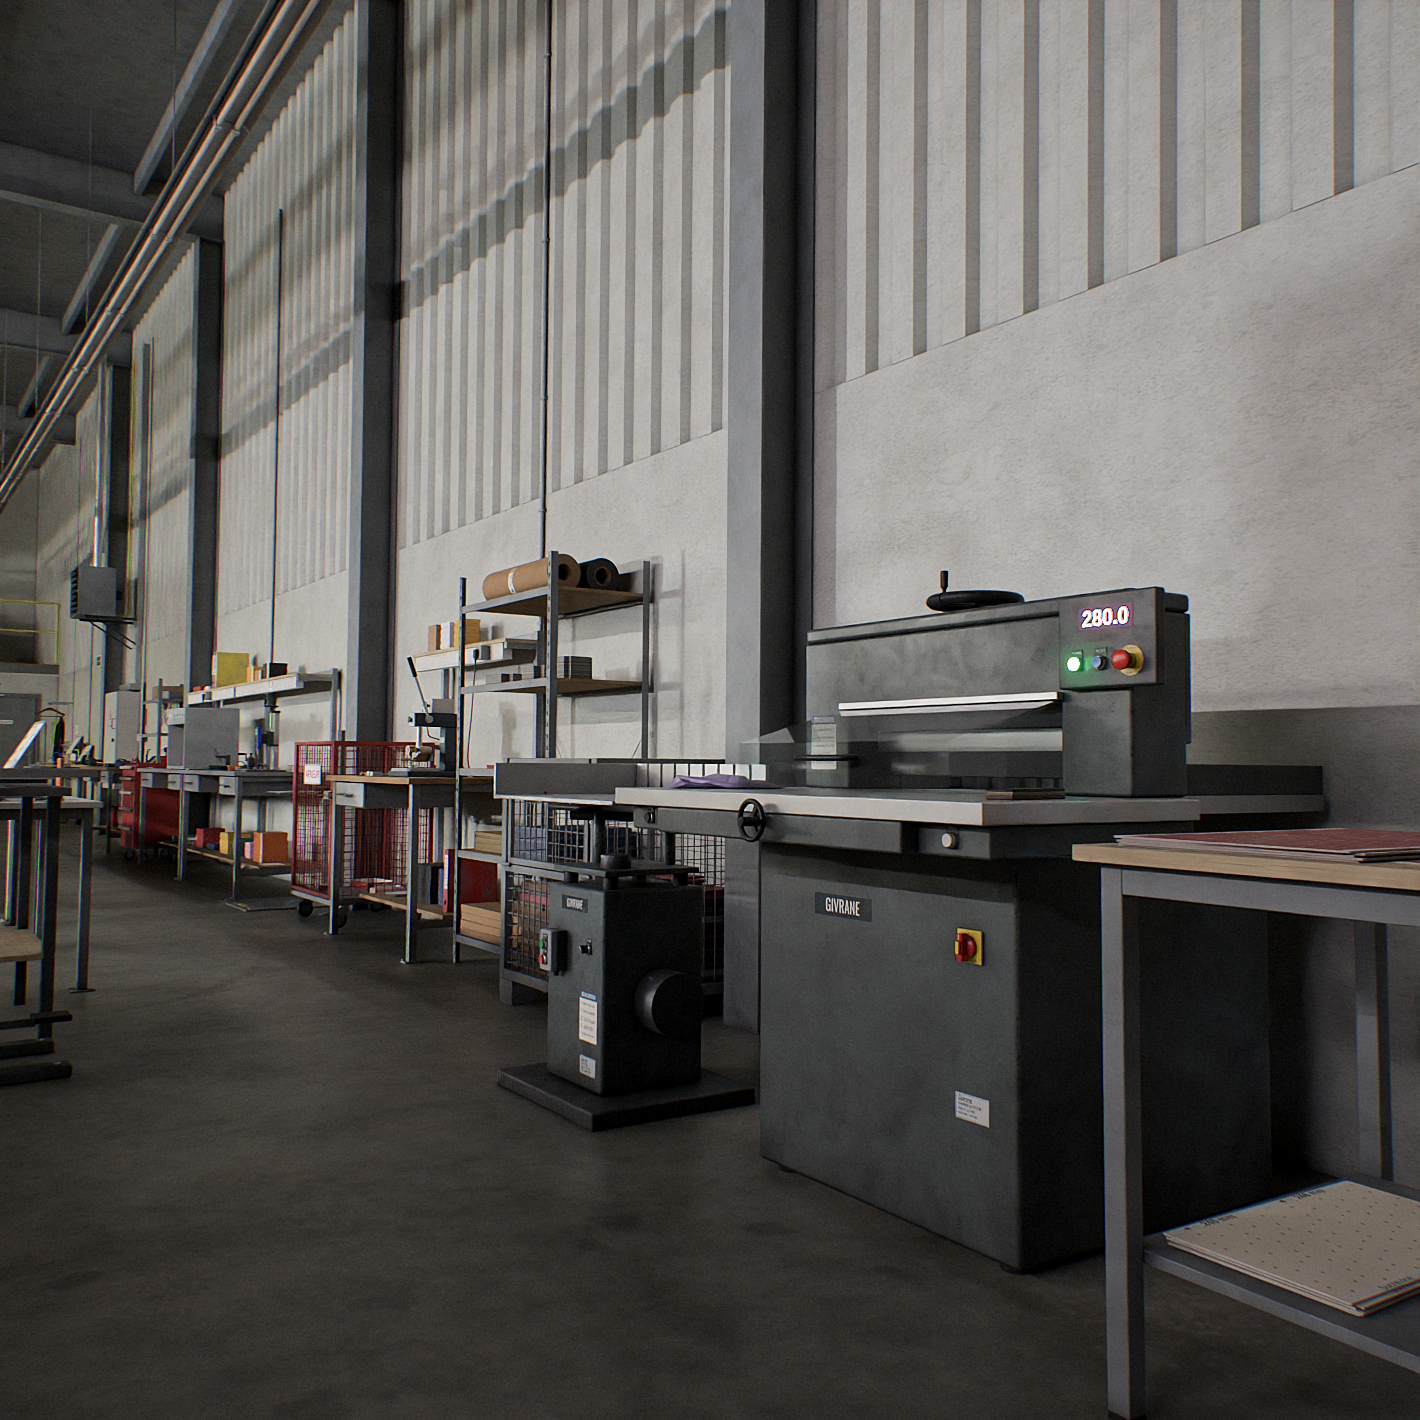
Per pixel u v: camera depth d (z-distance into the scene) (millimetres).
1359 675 3094
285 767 10639
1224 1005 2819
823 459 4832
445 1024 4784
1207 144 3498
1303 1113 3177
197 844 11267
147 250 7692
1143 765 2540
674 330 5754
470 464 7630
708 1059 4248
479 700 7410
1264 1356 2163
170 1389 2019
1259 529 3325
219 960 6290
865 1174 2806
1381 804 3040
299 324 10771
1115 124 3802
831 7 4923
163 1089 3832
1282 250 3302
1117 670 2522
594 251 6412
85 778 14743
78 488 20978
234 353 12528
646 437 5929
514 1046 4421
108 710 16259
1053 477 3899
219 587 12756
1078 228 3855
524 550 6975
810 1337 2205
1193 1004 2759
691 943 3748
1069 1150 2526
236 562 12221
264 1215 2778
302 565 10466
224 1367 2090
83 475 20568
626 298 6138
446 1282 2425
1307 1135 3167
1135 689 2534
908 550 4424
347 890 8029
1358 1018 2360
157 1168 3096
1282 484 3276
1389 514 3049
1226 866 1776
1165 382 3578
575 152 6619
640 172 6128
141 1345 2169
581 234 6575
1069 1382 2060
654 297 5927
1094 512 3766
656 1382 2042
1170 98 3629
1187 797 2806
